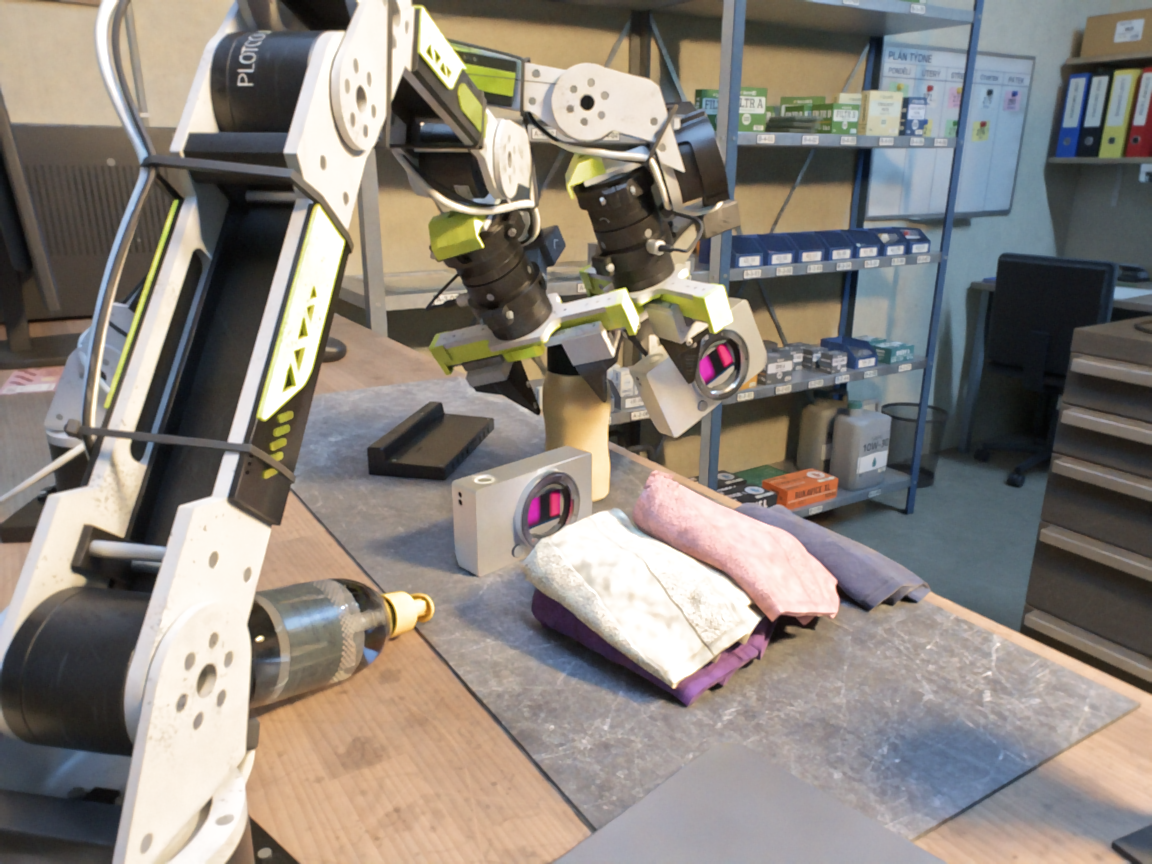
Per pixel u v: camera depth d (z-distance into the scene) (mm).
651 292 737
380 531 767
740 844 411
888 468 3284
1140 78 3438
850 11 2508
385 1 425
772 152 2947
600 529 609
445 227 663
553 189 2542
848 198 3198
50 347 1424
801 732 504
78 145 1641
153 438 338
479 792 458
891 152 3235
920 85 3221
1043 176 3794
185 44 1958
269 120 390
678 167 686
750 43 2779
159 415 376
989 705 531
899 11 2534
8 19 1785
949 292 3663
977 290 3762
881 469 3101
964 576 2750
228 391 383
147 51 1924
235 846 321
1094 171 3870
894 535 3045
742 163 2891
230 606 329
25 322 1387
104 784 333
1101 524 1751
